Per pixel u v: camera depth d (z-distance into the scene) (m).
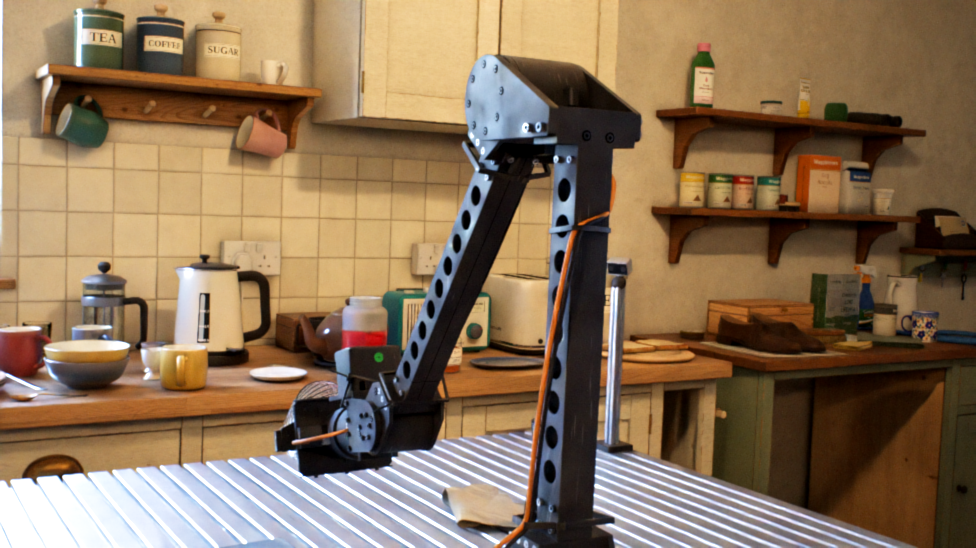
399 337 2.584
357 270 2.828
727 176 3.302
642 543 1.487
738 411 2.931
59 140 2.423
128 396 1.974
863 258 3.814
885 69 3.850
